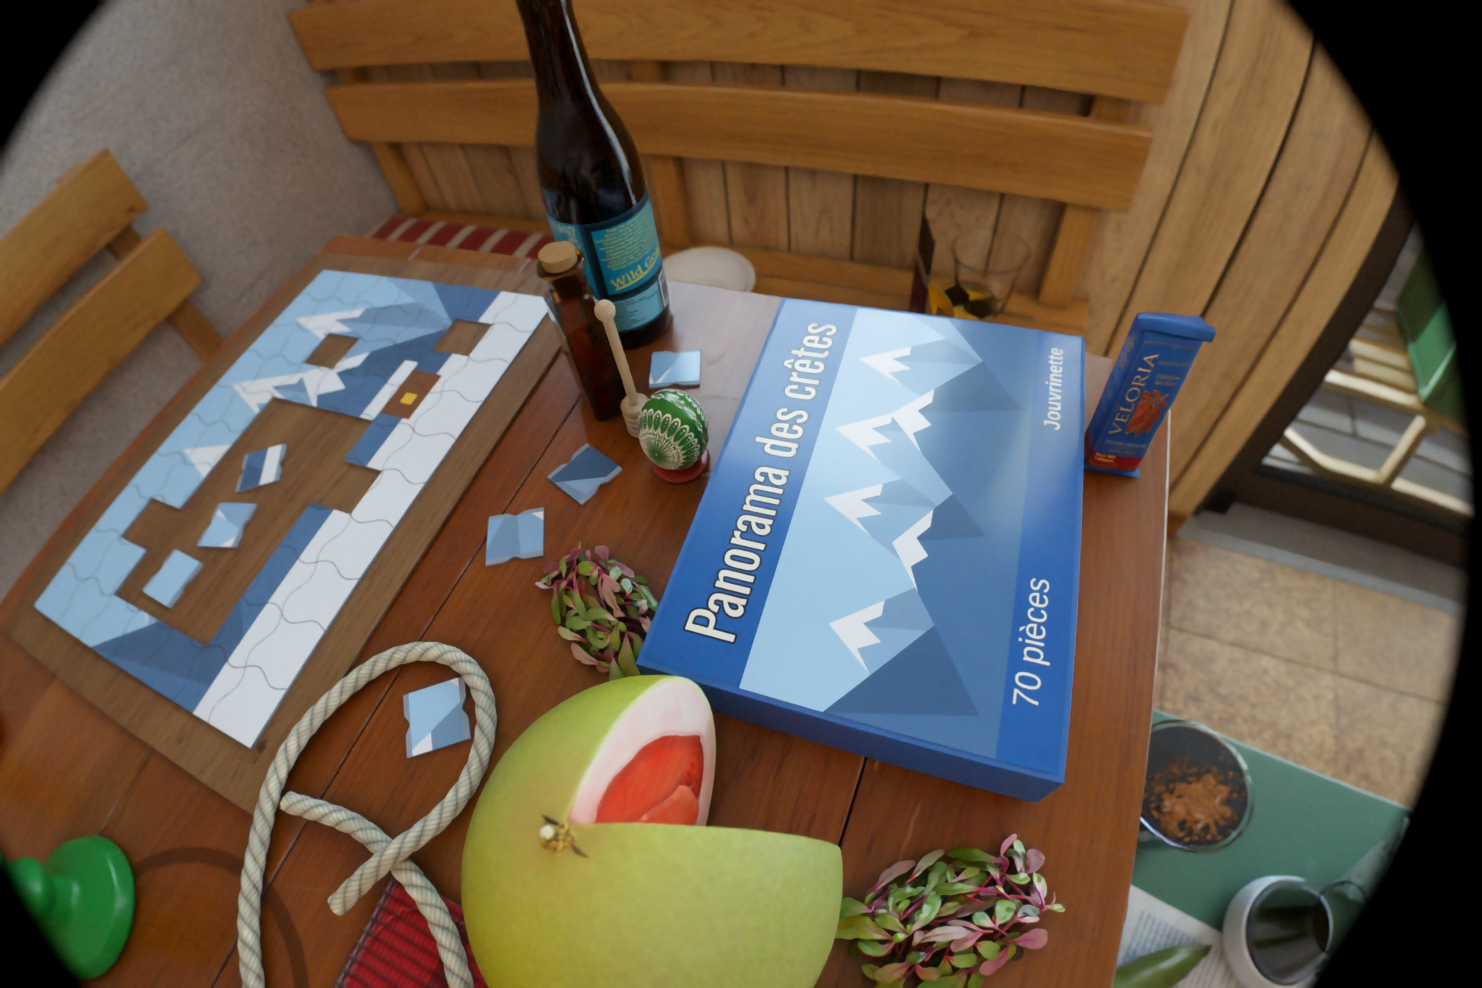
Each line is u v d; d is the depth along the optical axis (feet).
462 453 1.584
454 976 0.939
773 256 3.404
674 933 0.629
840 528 1.153
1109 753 1.035
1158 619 1.145
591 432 1.584
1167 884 1.676
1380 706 3.073
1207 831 1.405
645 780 0.846
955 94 2.482
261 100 3.198
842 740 1.030
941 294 2.289
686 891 0.642
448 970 0.947
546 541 1.423
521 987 0.657
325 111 3.561
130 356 2.977
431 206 4.179
